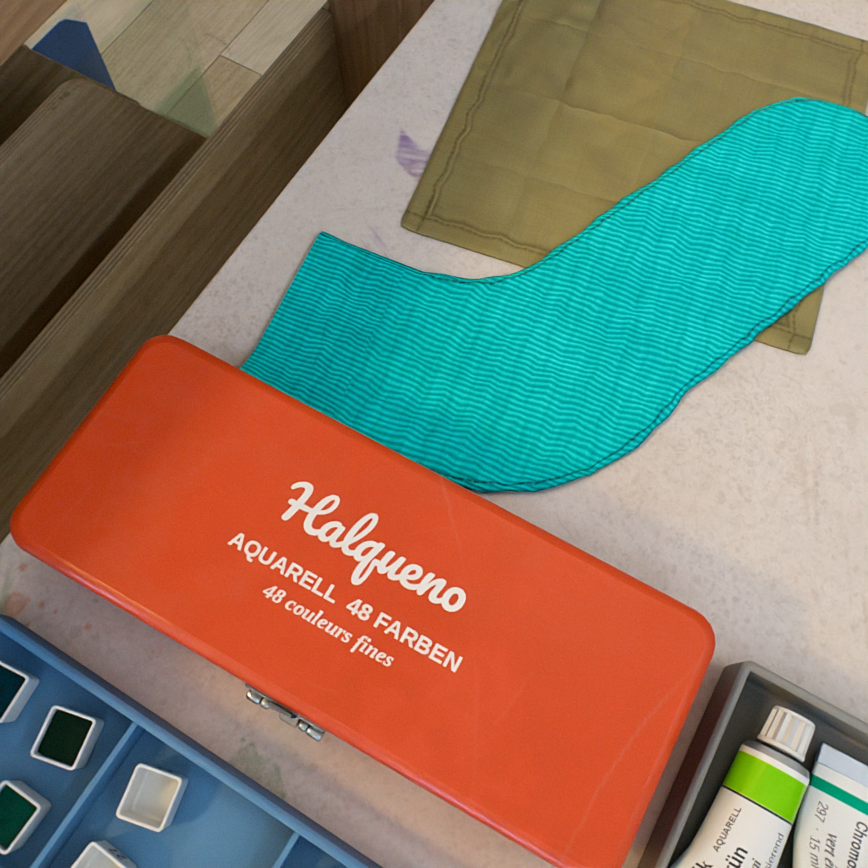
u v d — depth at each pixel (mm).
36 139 558
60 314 461
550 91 345
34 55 697
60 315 460
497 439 288
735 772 239
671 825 233
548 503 283
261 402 254
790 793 231
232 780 236
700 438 293
